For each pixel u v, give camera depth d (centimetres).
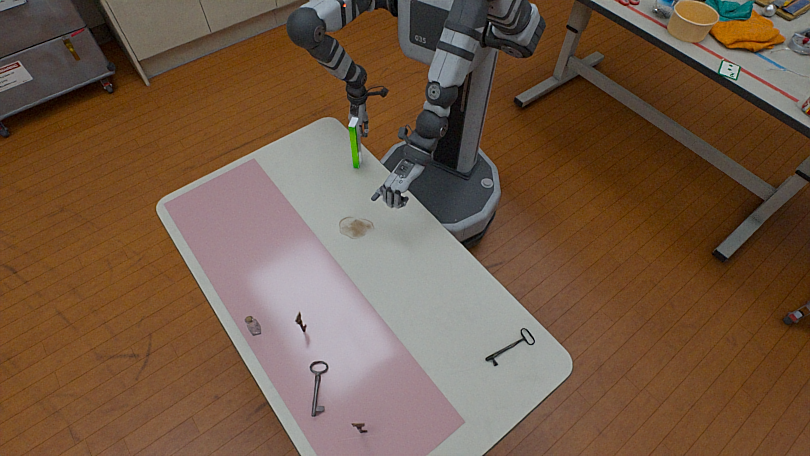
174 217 112.0
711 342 174.0
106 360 166.6
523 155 226.0
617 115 243.3
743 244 199.1
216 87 250.7
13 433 151.9
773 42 152.4
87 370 164.4
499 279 187.8
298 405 88.1
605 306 181.8
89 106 241.4
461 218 174.2
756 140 235.1
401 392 89.8
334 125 130.6
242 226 110.8
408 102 246.0
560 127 237.4
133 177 214.7
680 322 178.4
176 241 108.4
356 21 287.1
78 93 247.0
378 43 274.6
